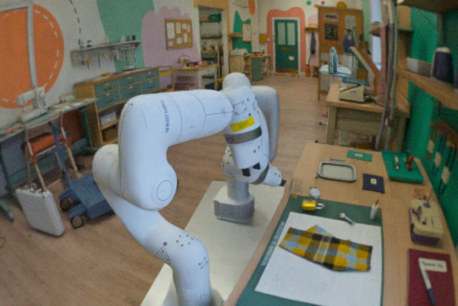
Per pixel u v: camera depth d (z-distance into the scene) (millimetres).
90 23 2968
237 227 955
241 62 6906
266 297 483
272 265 562
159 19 4234
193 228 959
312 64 8623
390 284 453
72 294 1247
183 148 3224
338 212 723
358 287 464
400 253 531
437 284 394
